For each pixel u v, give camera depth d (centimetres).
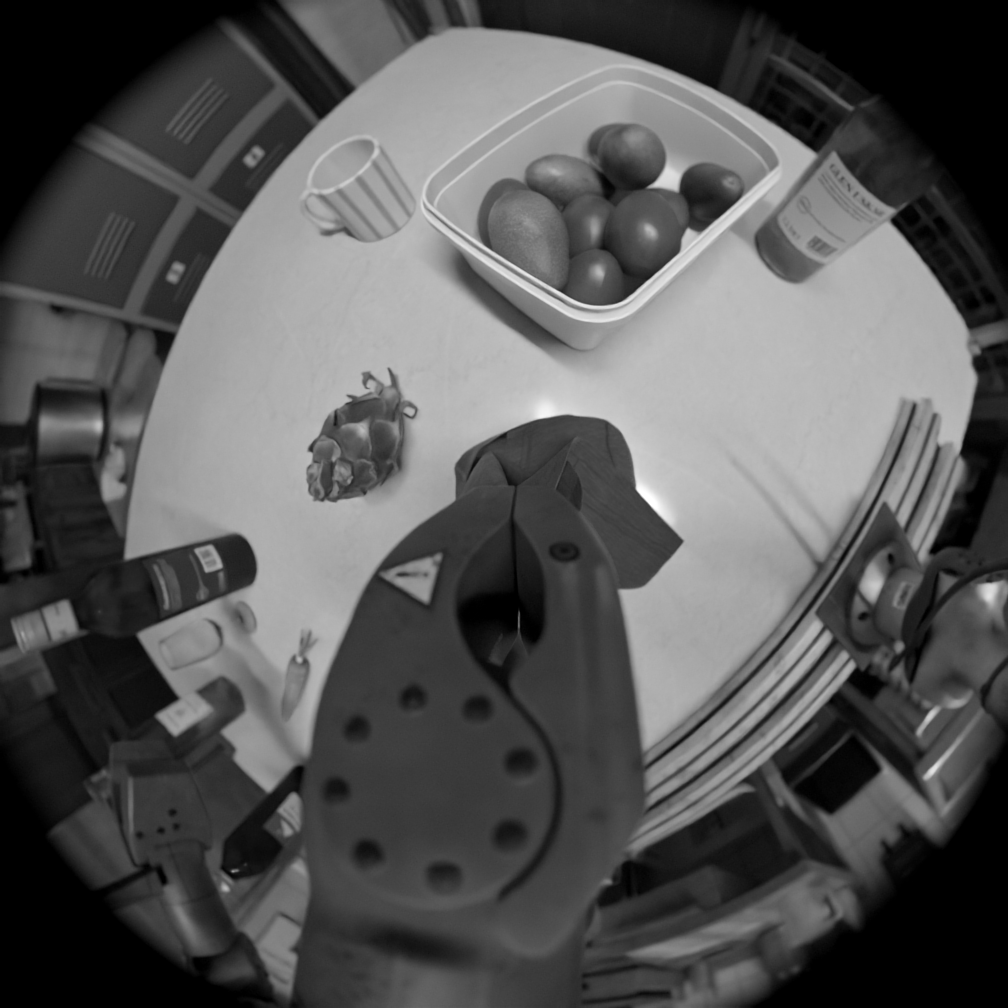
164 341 52.5
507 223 18.0
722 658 28.1
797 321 22.8
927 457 17.4
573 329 22.4
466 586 8.6
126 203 21.9
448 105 25.5
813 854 49.6
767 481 25.6
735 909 33.2
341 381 32.0
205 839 13.9
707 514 27.2
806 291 22.0
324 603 35.5
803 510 25.1
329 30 29.1
